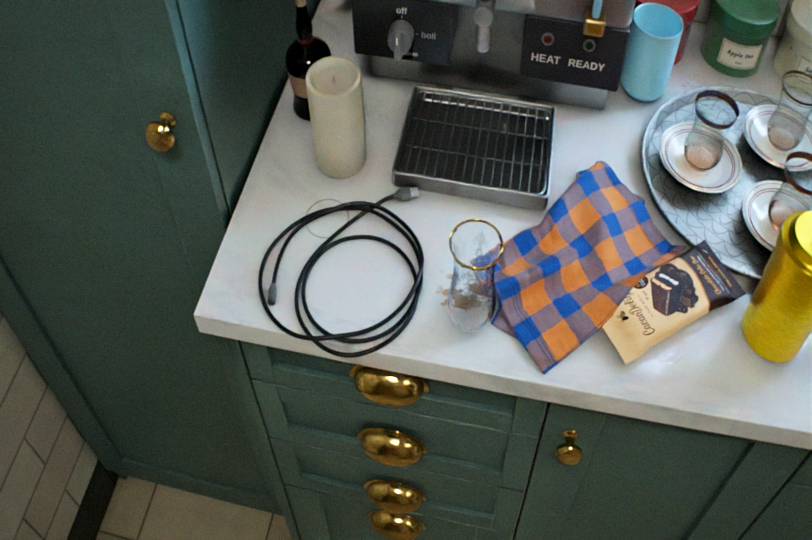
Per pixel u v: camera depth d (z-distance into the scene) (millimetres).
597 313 775
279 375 944
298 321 801
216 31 784
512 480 1011
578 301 791
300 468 1151
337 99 829
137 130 810
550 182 910
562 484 989
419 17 852
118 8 682
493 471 1007
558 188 904
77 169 882
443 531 1194
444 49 876
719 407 733
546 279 801
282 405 1005
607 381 753
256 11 891
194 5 722
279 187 911
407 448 980
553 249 830
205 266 953
